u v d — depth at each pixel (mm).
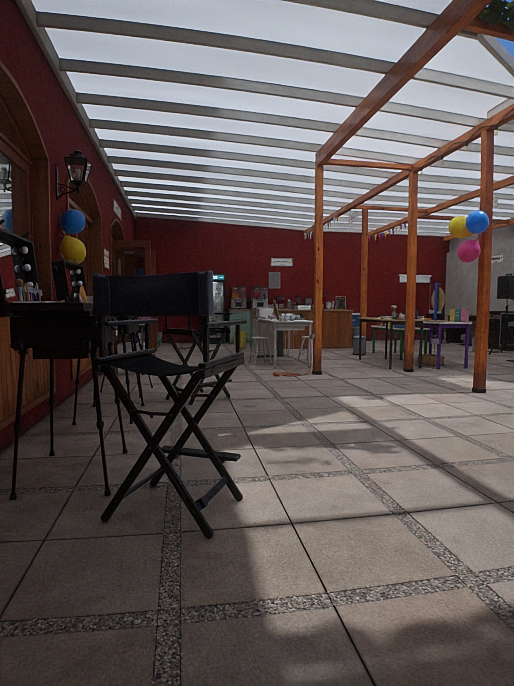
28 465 2638
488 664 1129
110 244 7427
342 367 7026
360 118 4507
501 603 1382
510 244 10209
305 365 7270
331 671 1128
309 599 1431
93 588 1474
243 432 3395
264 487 2354
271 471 2584
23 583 1486
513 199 8138
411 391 5026
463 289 12062
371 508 2097
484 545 1739
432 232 12520
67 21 3402
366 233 8922
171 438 3261
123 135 6029
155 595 1445
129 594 1447
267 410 4115
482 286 4803
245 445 3075
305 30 3514
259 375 6209
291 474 2541
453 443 3091
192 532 1873
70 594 1437
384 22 3336
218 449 2986
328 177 7480
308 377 6038
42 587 1468
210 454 2202
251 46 3661
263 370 6691
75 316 2175
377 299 12600
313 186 8077
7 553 1671
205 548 1746
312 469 2615
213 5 3258
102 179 6730
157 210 10533
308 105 4871
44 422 3637
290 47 3716
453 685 1067
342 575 1561
